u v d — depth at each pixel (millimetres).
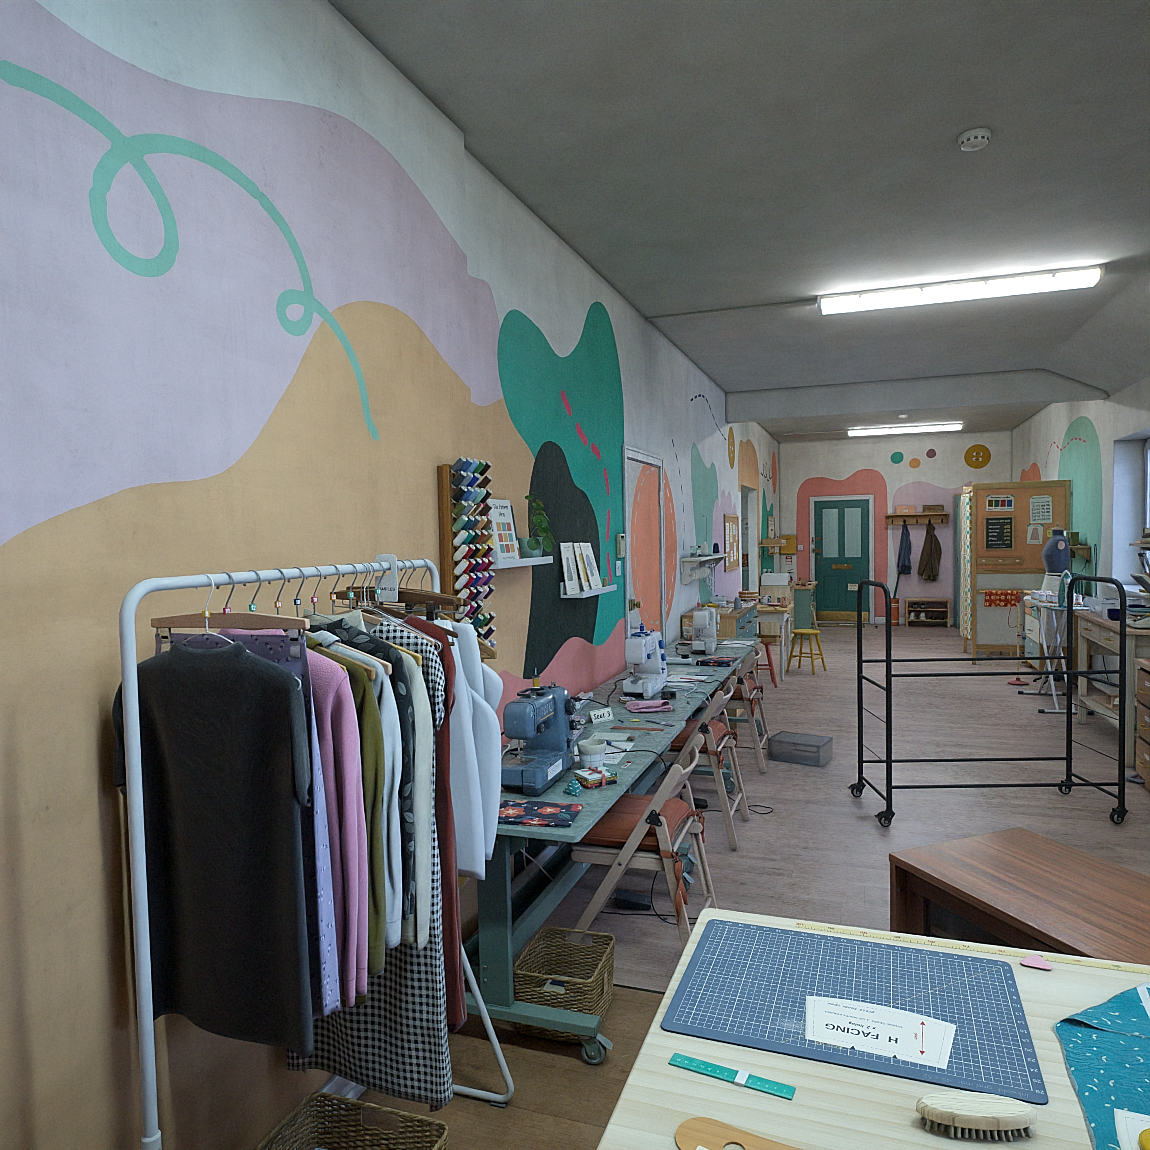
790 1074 974
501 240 3344
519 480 3505
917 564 12959
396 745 1631
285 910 1413
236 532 1868
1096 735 6002
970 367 7457
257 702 1408
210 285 1797
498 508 3233
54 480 1451
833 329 5926
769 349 6539
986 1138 864
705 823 4362
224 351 1835
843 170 3296
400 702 1662
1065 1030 1045
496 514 3207
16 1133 1381
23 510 1398
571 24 2315
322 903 1449
